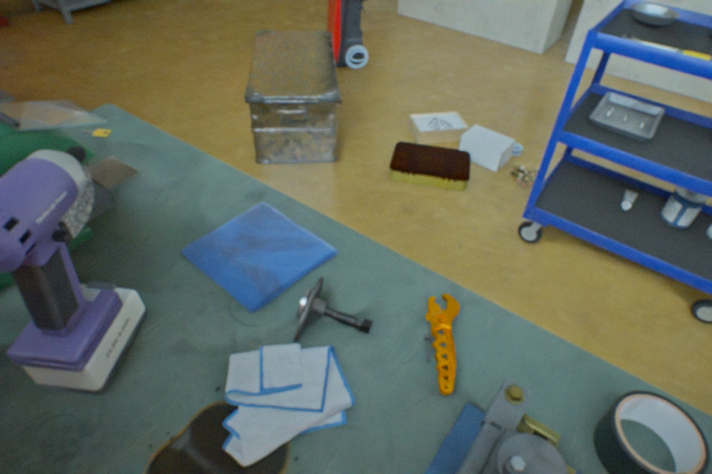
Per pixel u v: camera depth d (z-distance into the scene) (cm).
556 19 341.1
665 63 126.9
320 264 67.1
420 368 55.6
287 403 50.4
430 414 51.5
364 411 51.3
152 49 315.8
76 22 345.6
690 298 174.3
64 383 49.5
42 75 279.4
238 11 380.8
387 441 49.0
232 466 46.1
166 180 79.7
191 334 57.3
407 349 57.5
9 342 55.0
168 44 323.4
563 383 55.1
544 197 186.9
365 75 302.1
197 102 264.2
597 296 172.6
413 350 57.5
